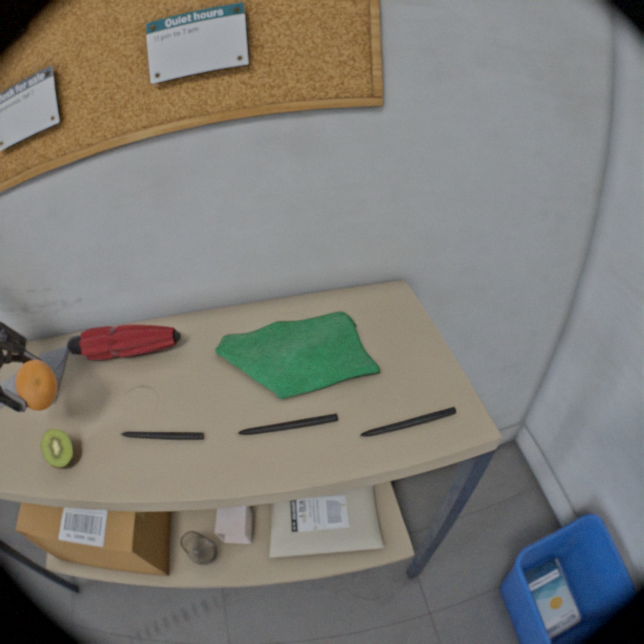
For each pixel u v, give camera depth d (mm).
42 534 597
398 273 745
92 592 782
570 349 950
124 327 577
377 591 880
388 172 619
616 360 753
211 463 430
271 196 606
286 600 865
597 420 830
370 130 569
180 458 434
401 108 554
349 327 615
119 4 343
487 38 486
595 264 800
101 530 650
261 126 533
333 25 447
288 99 509
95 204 536
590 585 665
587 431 874
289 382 516
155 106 466
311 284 721
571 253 809
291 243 664
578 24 459
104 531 650
